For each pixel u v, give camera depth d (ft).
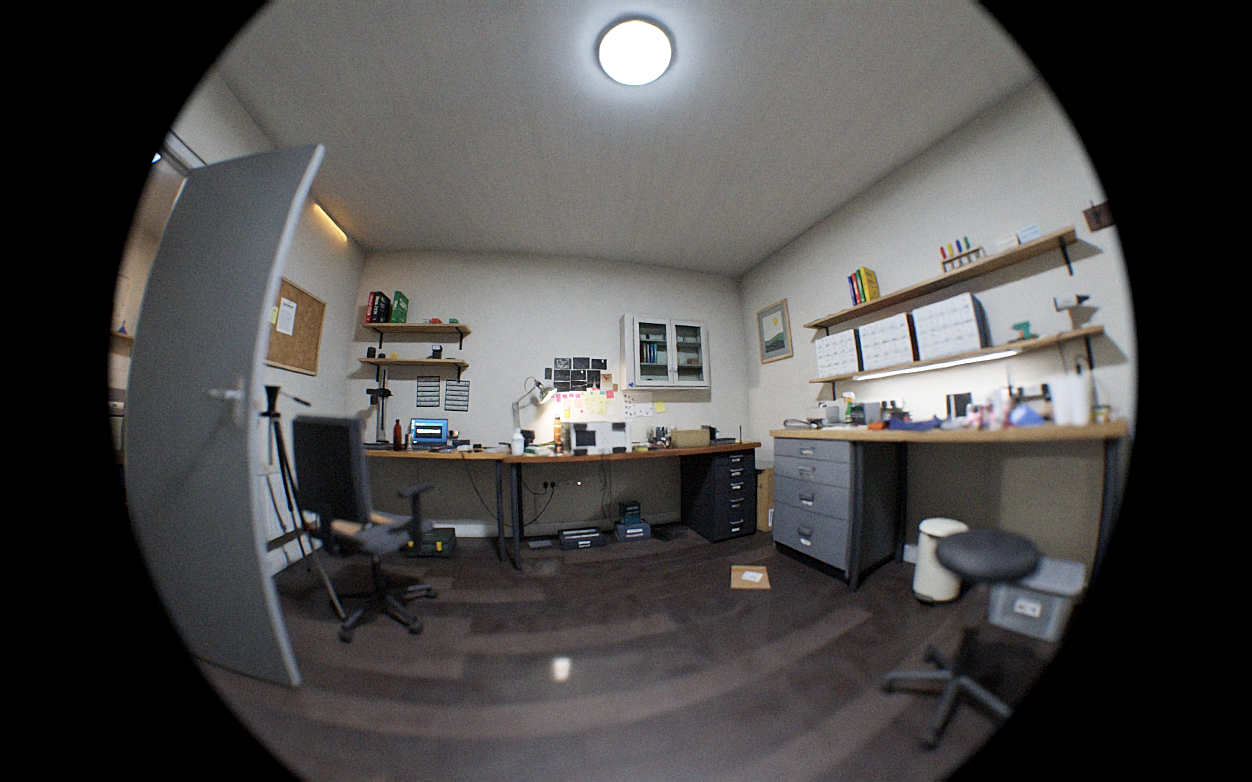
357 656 2.433
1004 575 1.210
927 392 4.450
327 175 4.260
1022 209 2.415
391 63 2.627
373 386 7.095
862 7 1.870
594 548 6.994
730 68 3.250
